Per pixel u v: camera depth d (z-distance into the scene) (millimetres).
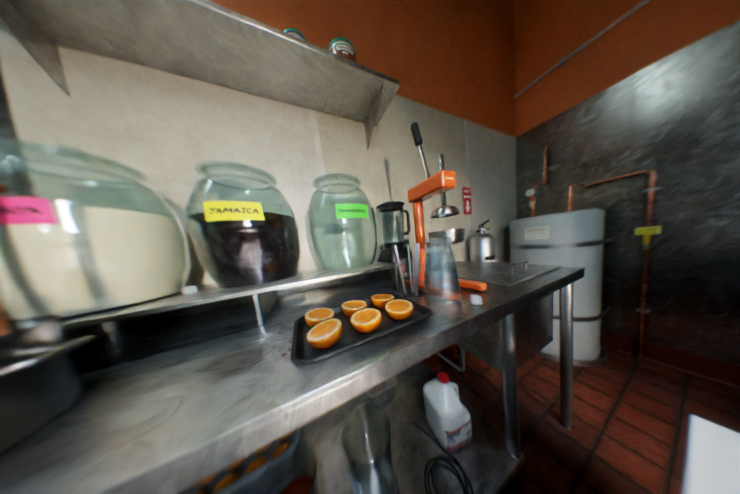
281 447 607
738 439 212
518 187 1624
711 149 878
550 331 756
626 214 1133
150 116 571
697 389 923
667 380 992
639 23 992
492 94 1395
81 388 270
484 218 1442
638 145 1058
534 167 1501
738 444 208
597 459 695
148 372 307
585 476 652
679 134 944
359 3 865
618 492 605
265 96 701
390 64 961
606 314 1273
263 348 341
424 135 1099
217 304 659
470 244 1272
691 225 954
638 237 1106
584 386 1005
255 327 447
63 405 238
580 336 1141
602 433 779
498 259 1572
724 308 910
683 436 735
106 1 413
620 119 1099
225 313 595
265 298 525
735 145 826
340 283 877
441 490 508
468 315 387
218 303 660
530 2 1378
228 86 648
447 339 339
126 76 544
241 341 381
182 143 606
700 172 911
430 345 318
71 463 171
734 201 849
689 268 978
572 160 1302
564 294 731
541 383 1048
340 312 475
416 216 648
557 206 1410
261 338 384
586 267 1081
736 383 906
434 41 1094
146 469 160
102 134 529
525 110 1500
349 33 850
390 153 991
